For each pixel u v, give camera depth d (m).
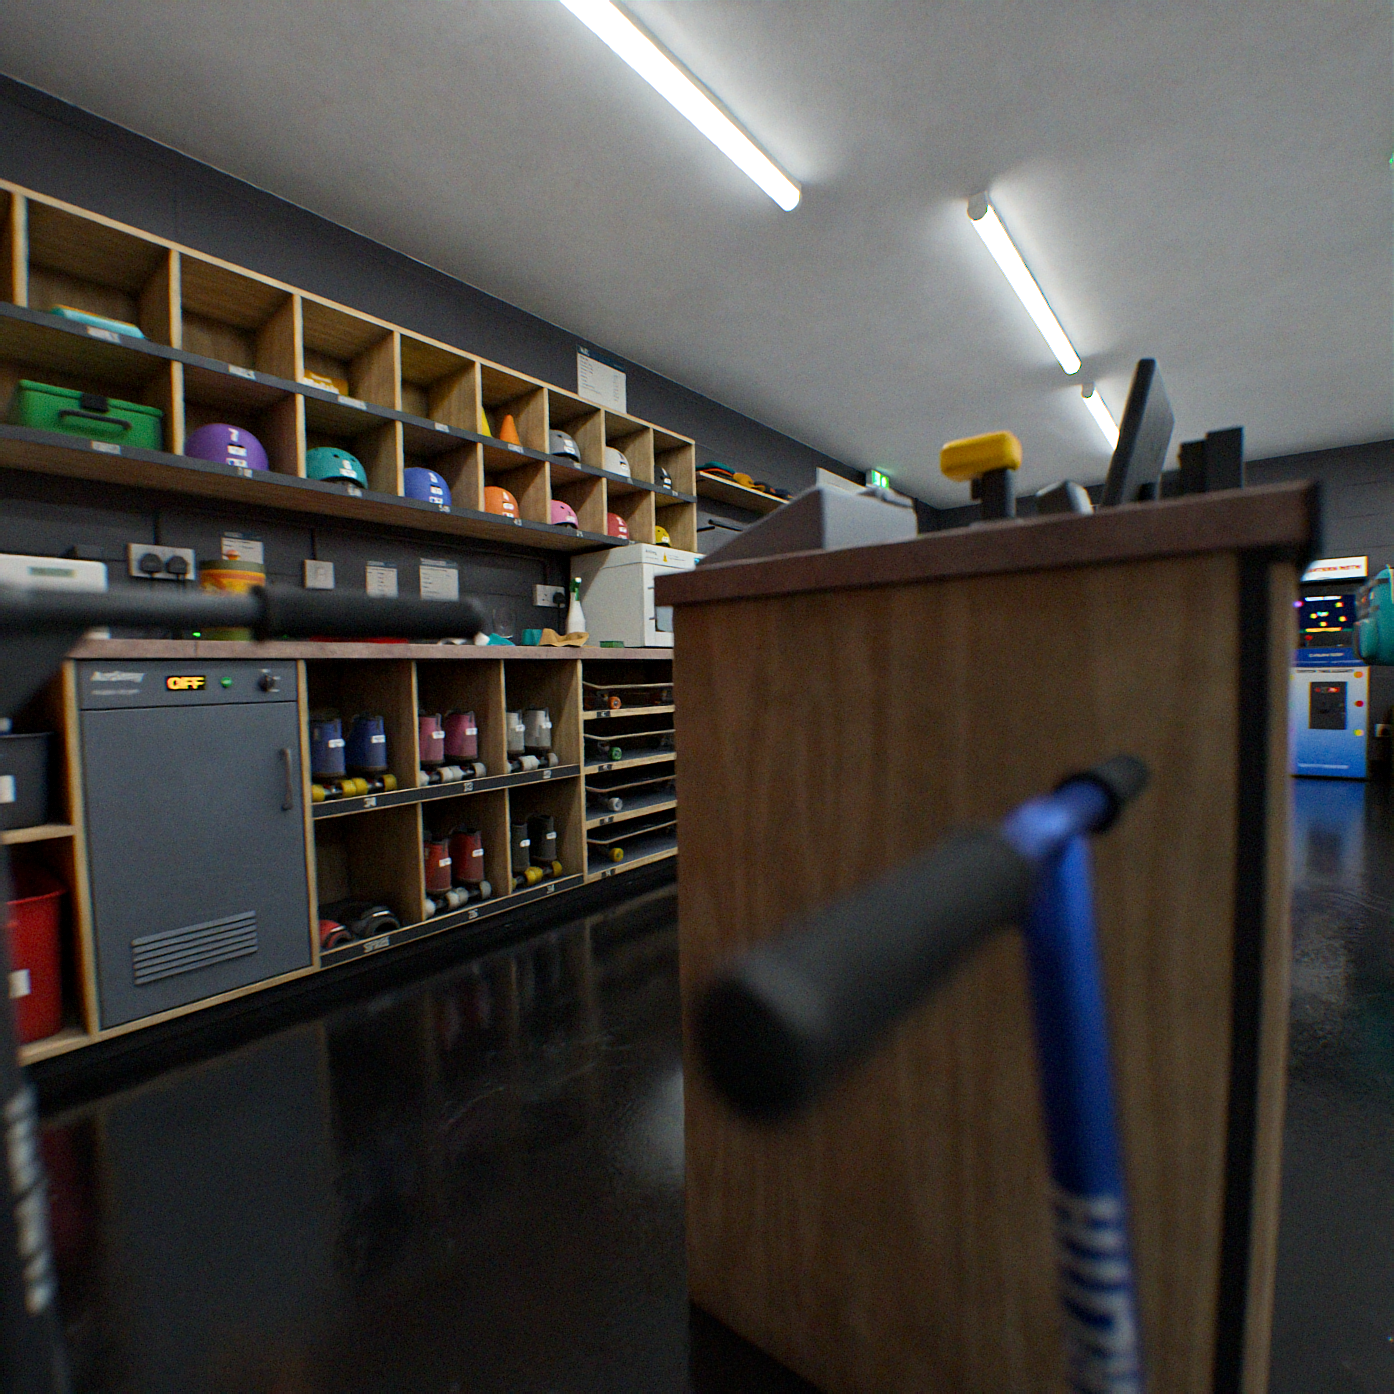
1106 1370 0.284
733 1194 0.810
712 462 3.449
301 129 1.835
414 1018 1.617
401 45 1.595
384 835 2.104
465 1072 1.389
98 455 1.569
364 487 2.076
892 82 1.738
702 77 1.716
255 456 1.821
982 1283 0.626
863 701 0.678
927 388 3.717
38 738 1.357
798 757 0.728
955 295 2.779
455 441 2.312
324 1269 0.913
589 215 2.245
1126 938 0.544
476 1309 0.852
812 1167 0.739
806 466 4.622
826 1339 0.736
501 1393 0.746
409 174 2.027
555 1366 0.777
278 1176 1.092
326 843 2.225
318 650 1.728
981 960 0.617
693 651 0.811
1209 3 1.507
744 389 3.692
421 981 1.818
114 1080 1.361
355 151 1.926
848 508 0.737
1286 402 3.940
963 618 0.614
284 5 1.478
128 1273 0.901
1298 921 2.061
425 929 1.972
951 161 2.024
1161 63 1.673
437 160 1.975
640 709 2.663
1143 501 1.213
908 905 0.170
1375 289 2.713
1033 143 1.951
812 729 0.716
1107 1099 0.290
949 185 2.129
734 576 0.757
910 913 0.169
